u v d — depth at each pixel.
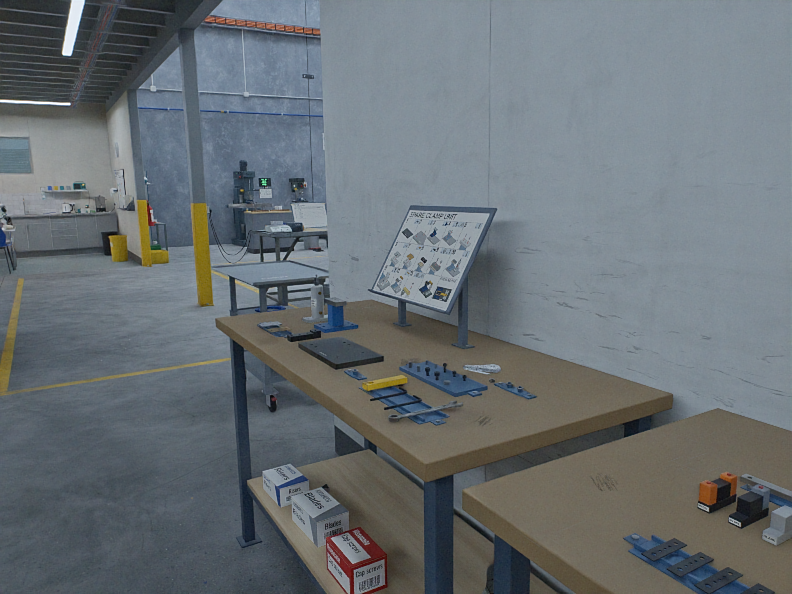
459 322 1.745
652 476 0.958
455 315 2.071
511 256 1.792
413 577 1.700
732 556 0.750
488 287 1.901
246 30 14.974
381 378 1.475
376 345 1.785
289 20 15.465
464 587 1.654
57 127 13.281
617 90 1.413
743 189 1.185
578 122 1.523
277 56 15.444
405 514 2.028
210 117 14.845
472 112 1.881
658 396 1.316
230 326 2.069
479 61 1.828
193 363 4.780
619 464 1.001
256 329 2.018
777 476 0.950
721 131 1.211
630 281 1.436
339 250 2.828
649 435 1.113
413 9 2.102
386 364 1.591
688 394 1.334
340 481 2.265
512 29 1.692
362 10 2.411
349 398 1.338
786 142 1.109
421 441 1.105
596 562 0.743
